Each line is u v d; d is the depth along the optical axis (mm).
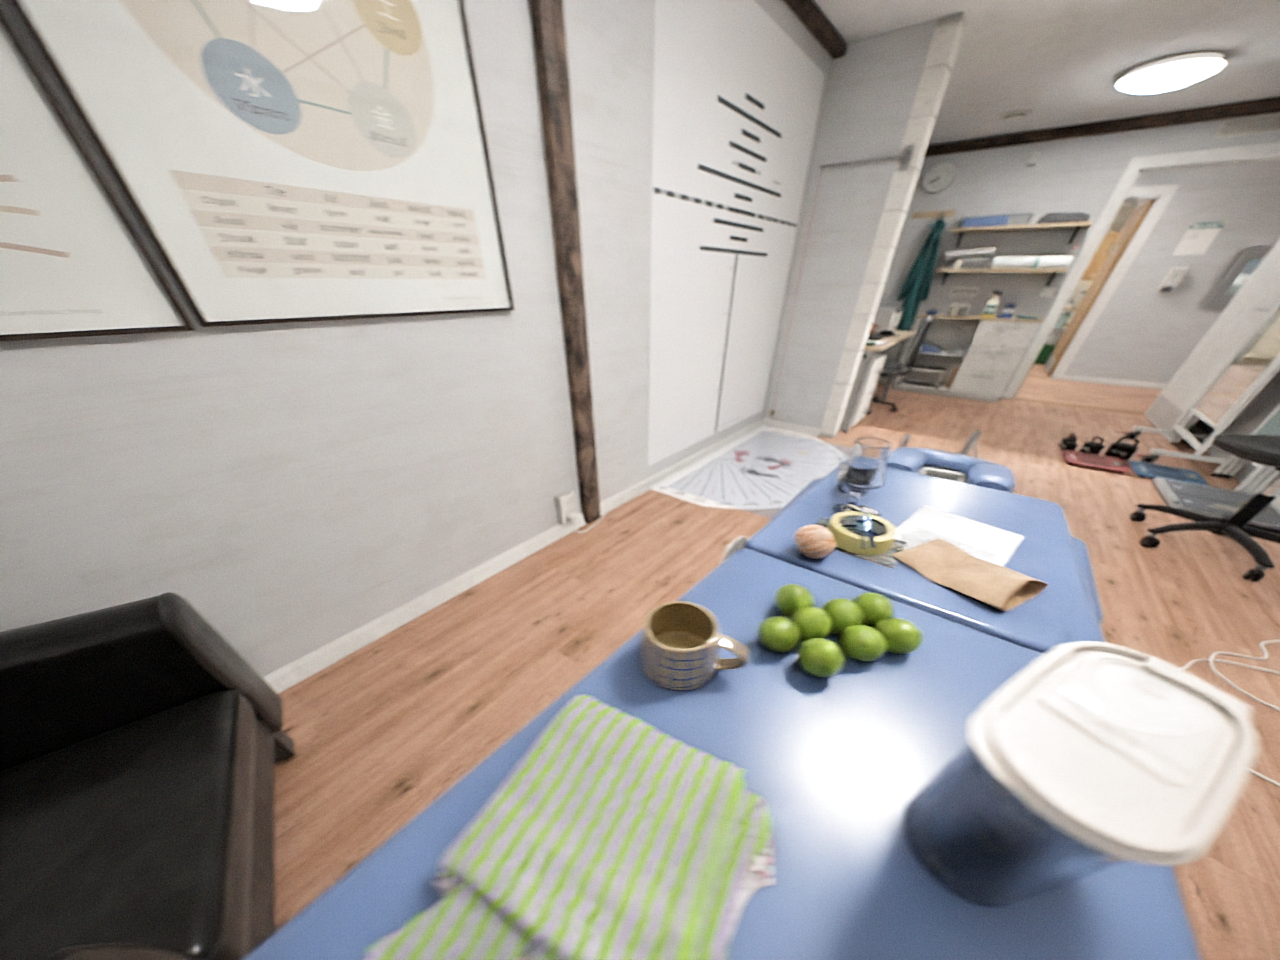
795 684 493
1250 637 1390
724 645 467
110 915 516
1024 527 812
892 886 329
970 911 316
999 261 3609
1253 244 3896
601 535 1924
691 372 2280
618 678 499
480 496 1503
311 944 298
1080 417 3660
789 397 3178
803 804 380
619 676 502
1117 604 1530
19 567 763
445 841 353
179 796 639
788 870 337
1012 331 3736
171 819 611
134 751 695
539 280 1357
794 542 761
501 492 1571
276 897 793
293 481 1042
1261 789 972
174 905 527
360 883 329
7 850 578
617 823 350
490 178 1106
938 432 3272
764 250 2388
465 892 310
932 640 555
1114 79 2482
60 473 758
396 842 354
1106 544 1881
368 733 1080
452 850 325
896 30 2008
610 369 1776
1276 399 2562
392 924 308
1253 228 3857
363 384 1080
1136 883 331
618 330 1725
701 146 1690
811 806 378
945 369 4272
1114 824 227
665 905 305
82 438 762
